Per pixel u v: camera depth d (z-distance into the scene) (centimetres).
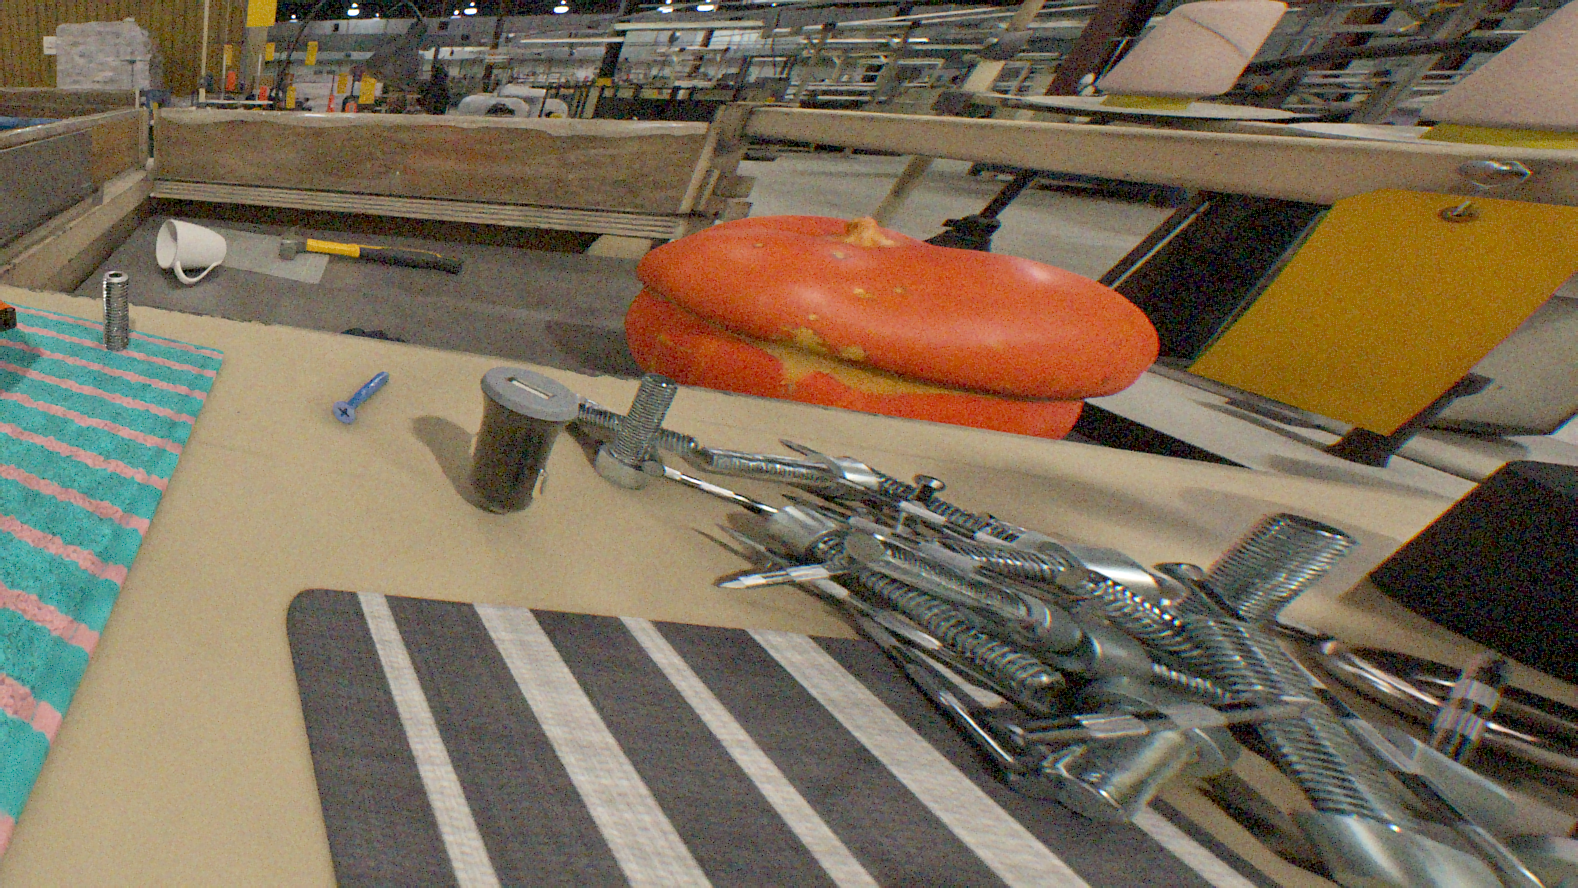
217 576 16.1
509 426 16.6
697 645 14.1
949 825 10.7
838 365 37.0
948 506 17.7
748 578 15.5
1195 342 55.4
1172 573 13.3
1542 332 40.1
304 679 13.2
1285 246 51.3
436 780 11.3
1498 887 9.1
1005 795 11.2
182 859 10.3
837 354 36.6
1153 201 491.2
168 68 690.1
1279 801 11.2
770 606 15.3
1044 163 48.0
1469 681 12.5
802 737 12.1
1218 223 52.2
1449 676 13.1
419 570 16.4
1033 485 20.1
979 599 13.5
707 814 10.8
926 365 33.8
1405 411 31.5
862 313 36.0
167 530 17.7
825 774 11.5
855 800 11.1
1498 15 349.2
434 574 16.2
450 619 14.7
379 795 11.1
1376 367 32.5
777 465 19.5
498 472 17.3
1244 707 11.0
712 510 18.8
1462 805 10.4
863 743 12.0
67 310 34.4
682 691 13.0
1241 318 37.2
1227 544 17.6
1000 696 13.0
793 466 19.4
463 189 97.3
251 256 90.3
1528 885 9.5
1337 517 18.7
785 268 39.2
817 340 37.1
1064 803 10.9
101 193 84.2
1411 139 36.6
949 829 10.6
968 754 11.8
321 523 18.1
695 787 11.2
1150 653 13.0
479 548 17.2
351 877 9.9
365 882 9.9
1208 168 39.5
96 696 13.0
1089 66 602.8
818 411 24.5
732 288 40.9
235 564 16.5
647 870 10.1
